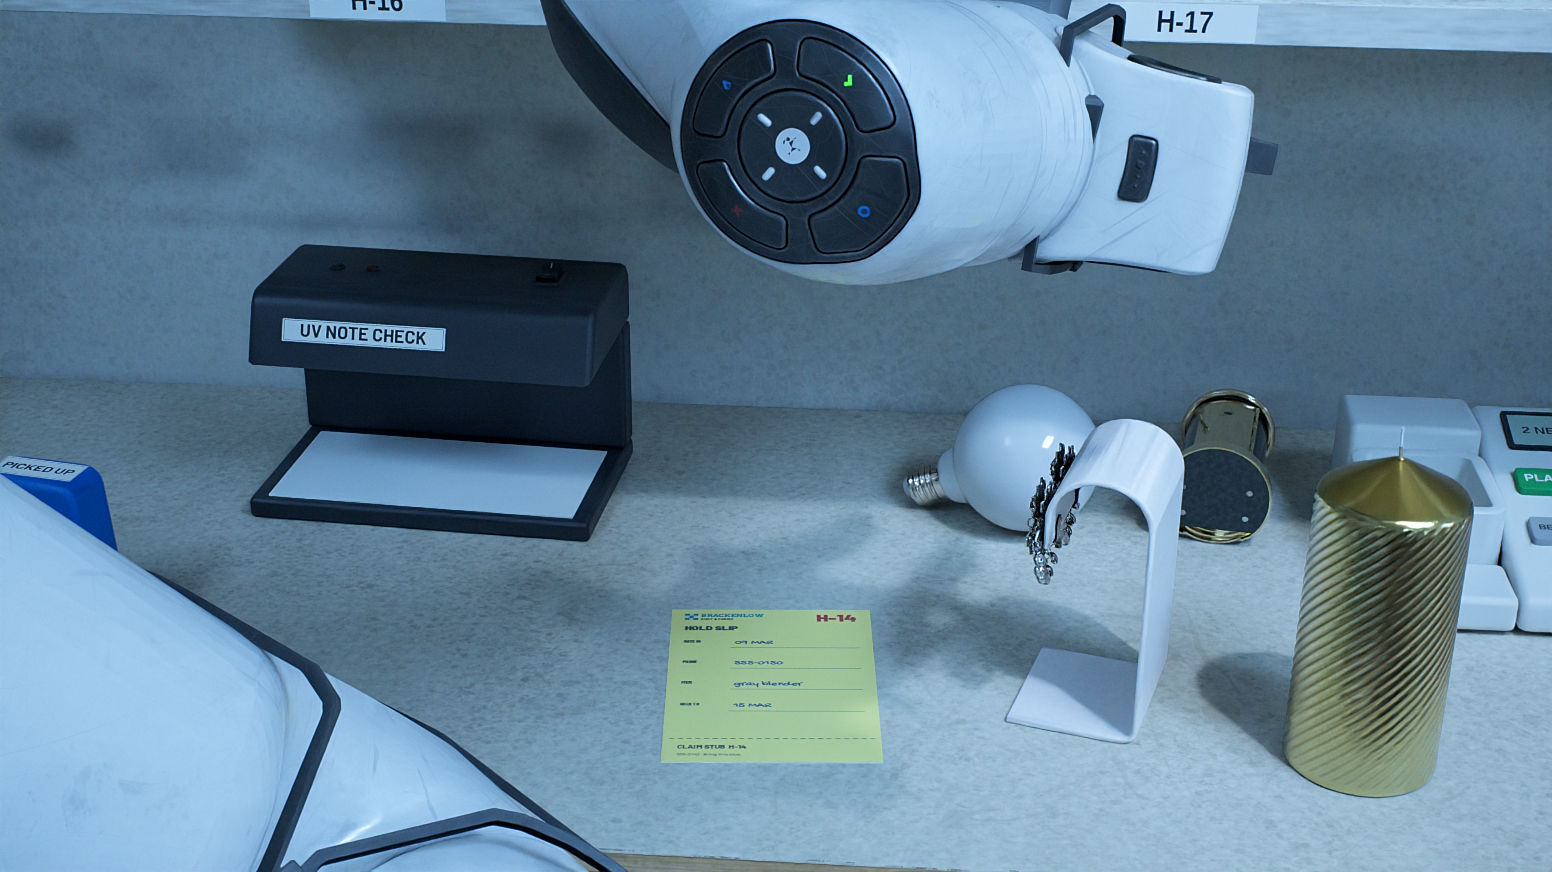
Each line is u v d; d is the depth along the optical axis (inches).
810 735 39.62
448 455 49.14
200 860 16.86
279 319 46.35
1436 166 49.42
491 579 44.93
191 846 16.79
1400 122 49.06
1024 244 28.32
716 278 51.93
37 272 53.26
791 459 50.27
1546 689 41.31
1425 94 48.76
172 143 51.59
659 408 52.82
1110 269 51.05
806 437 51.37
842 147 23.89
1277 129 49.35
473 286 46.71
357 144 51.24
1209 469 45.74
